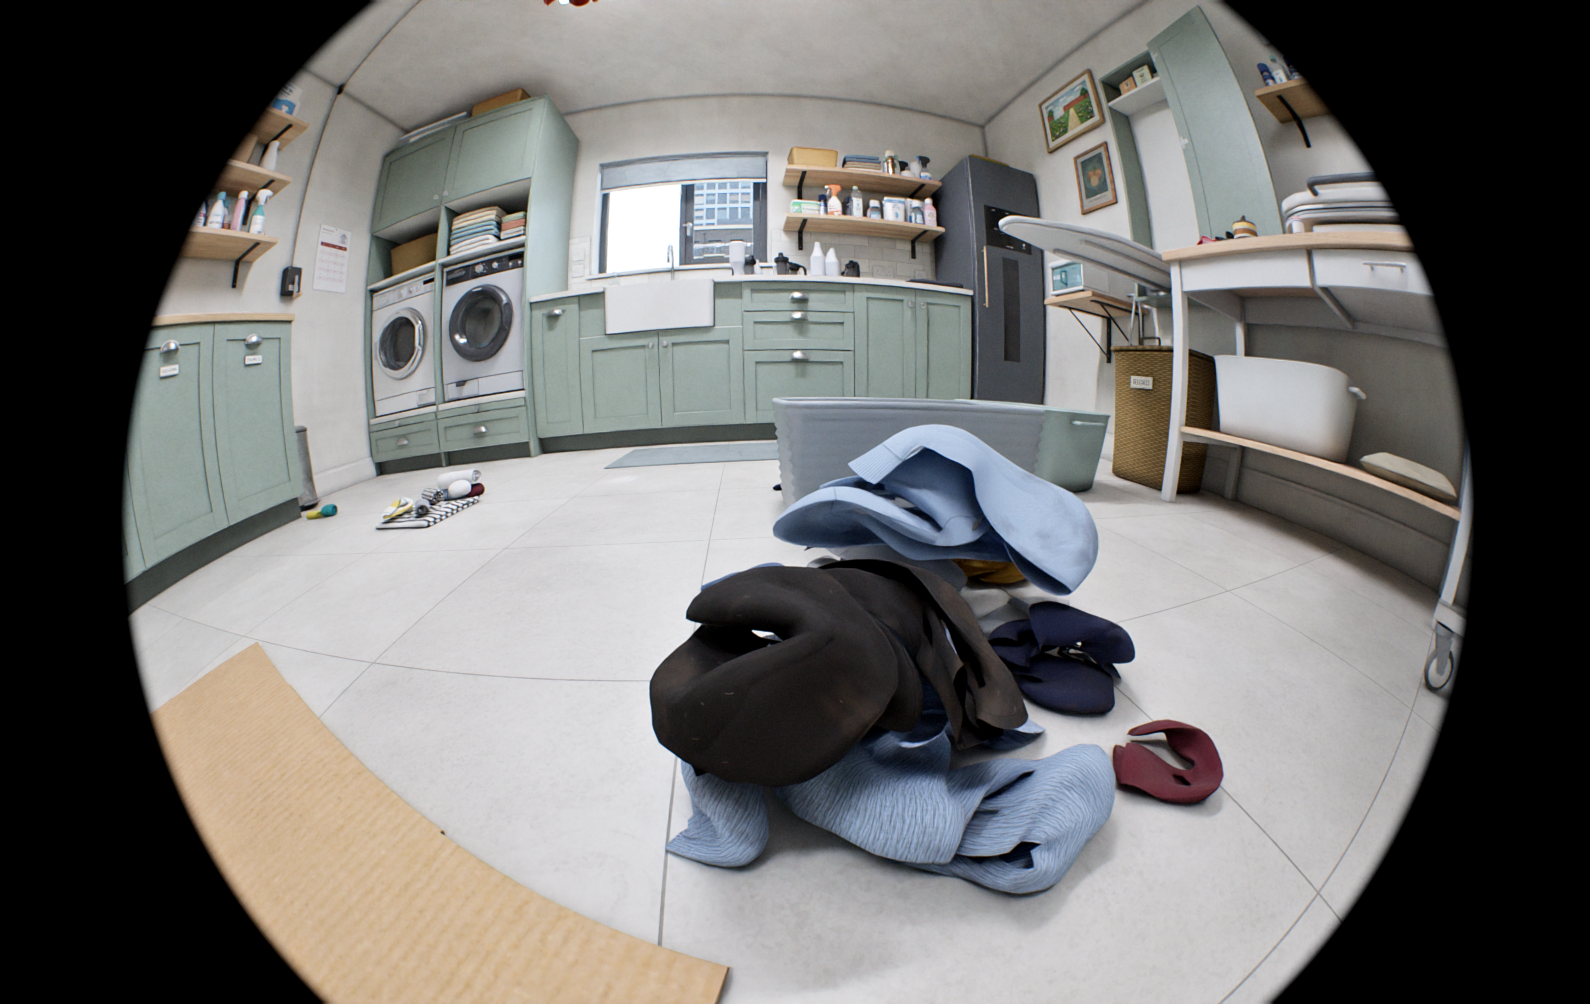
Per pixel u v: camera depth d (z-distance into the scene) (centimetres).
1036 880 17.8
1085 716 35.1
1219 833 17.8
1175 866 17.1
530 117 154.6
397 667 39.5
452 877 17.4
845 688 21.4
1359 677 23.6
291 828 13.1
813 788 25.5
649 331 216.9
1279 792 17.8
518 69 135.5
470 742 31.3
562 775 30.0
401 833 19.0
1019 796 23.2
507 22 90.1
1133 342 169.5
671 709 21.4
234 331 56.5
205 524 54.1
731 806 24.0
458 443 208.4
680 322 214.6
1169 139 99.7
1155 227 132.2
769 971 16.3
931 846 20.4
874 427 80.3
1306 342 75.3
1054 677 38.3
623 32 131.6
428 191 156.3
